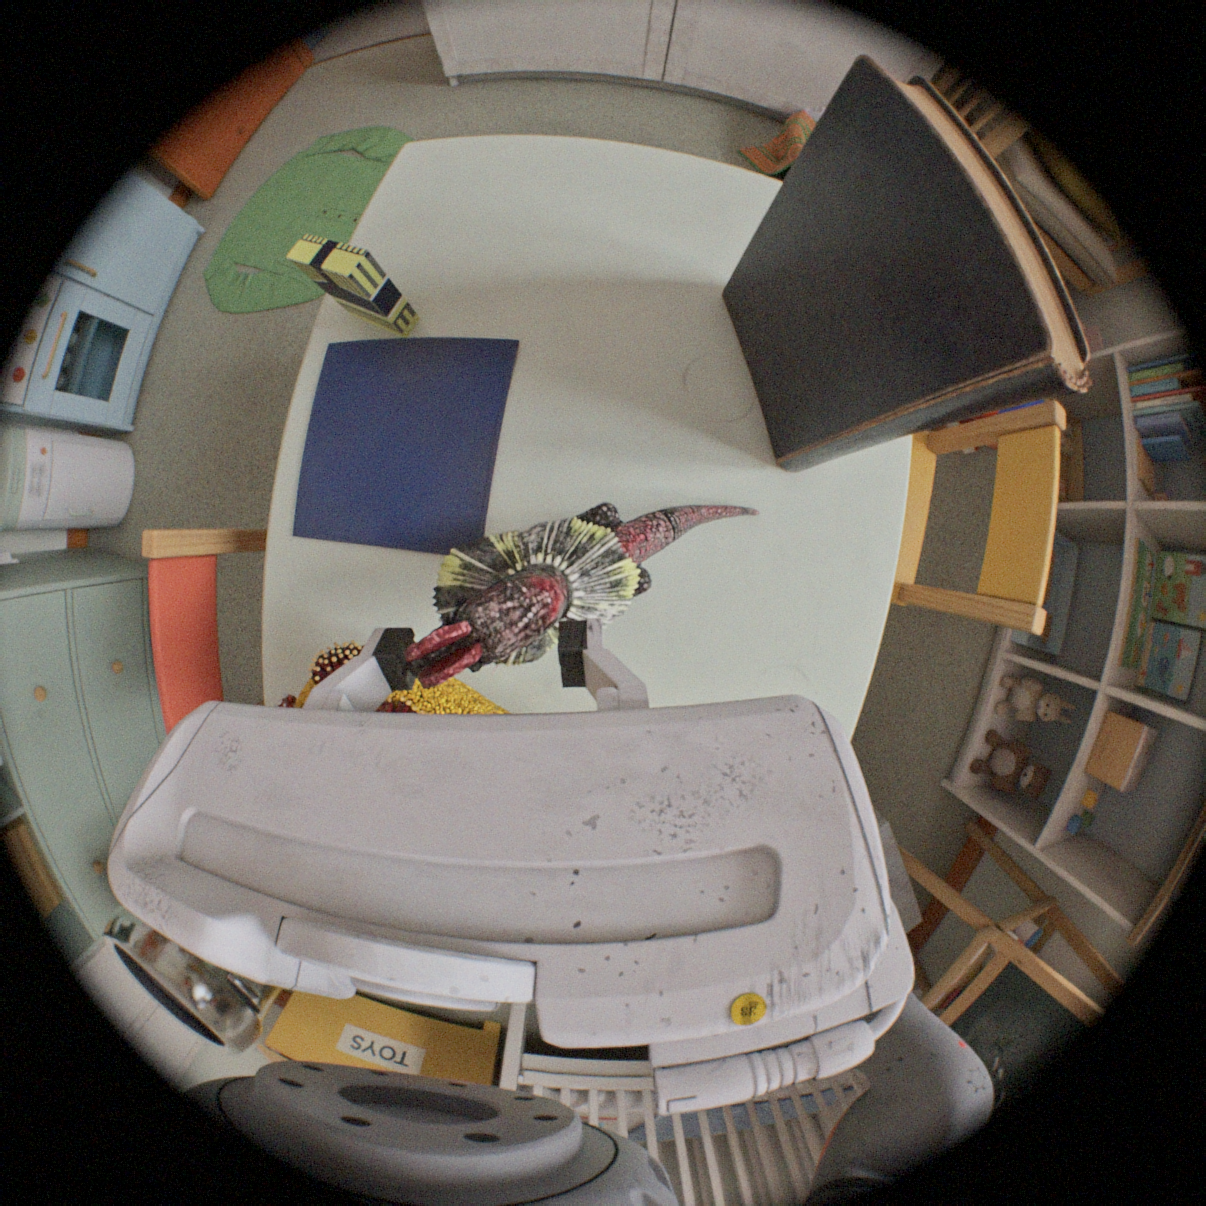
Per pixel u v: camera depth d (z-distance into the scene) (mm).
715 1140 695
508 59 462
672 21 319
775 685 296
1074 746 639
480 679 289
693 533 279
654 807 77
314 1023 726
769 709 95
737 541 280
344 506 264
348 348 246
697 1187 483
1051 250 412
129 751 621
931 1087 142
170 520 727
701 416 267
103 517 627
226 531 347
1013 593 315
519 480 270
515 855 69
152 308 548
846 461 274
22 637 293
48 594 368
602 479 272
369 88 518
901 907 489
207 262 606
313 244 154
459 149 219
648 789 80
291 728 89
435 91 552
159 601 262
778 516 278
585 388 262
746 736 89
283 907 53
